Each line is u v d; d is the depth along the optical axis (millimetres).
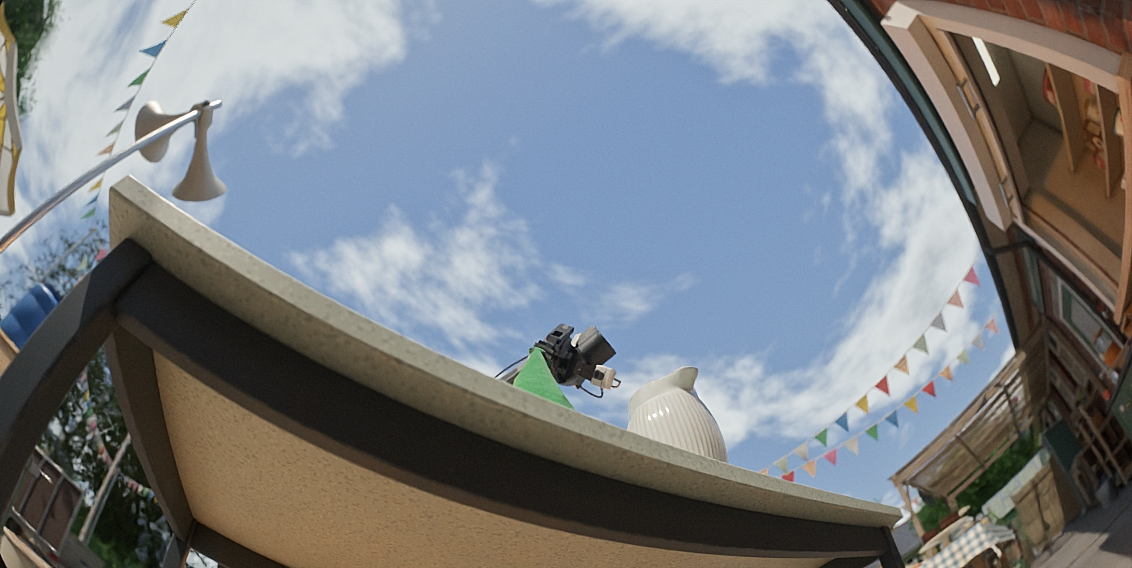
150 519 6608
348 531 434
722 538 377
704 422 542
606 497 346
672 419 544
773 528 432
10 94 790
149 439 287
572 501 324
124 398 232
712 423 551
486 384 318
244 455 352
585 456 347
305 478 368
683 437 518
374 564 495
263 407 229
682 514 377
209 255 231
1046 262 2161
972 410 3477
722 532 384
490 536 429
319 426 245
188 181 1555
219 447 347
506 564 478
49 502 1304
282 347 267
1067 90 830
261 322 260
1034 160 1310
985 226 2821
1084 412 2017
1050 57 485
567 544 446
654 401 588
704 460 399
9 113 838
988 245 2840
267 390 236
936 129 1584
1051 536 2866
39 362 106
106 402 5881
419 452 280
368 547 459
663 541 342
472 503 286
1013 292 3337
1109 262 770
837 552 462
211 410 314
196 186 1576
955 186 2570
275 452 345
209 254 232
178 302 224
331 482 370
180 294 229
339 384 279
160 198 224
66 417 5585
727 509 417
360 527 425
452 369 309
